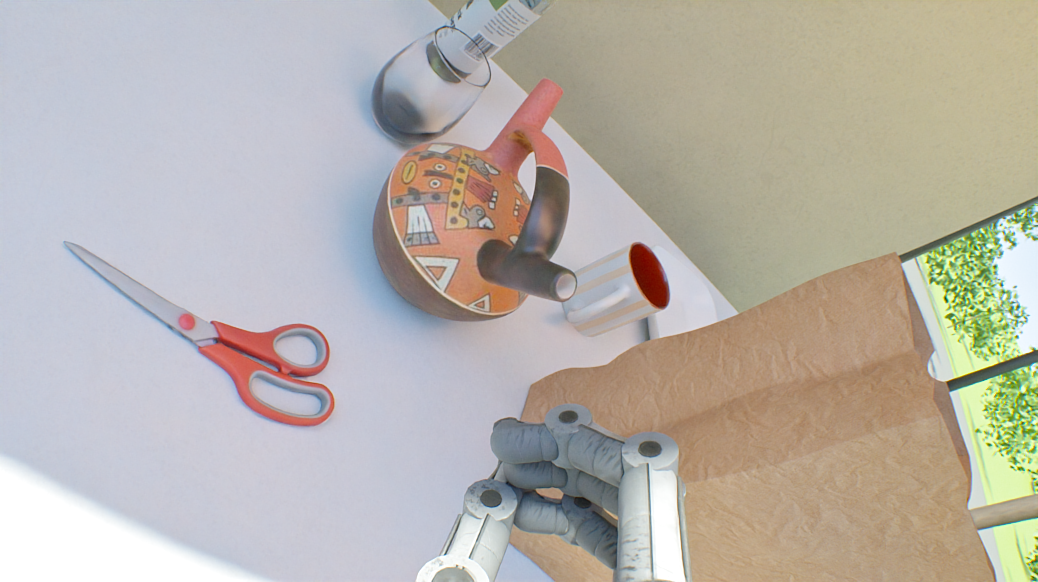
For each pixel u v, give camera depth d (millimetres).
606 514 192
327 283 443
